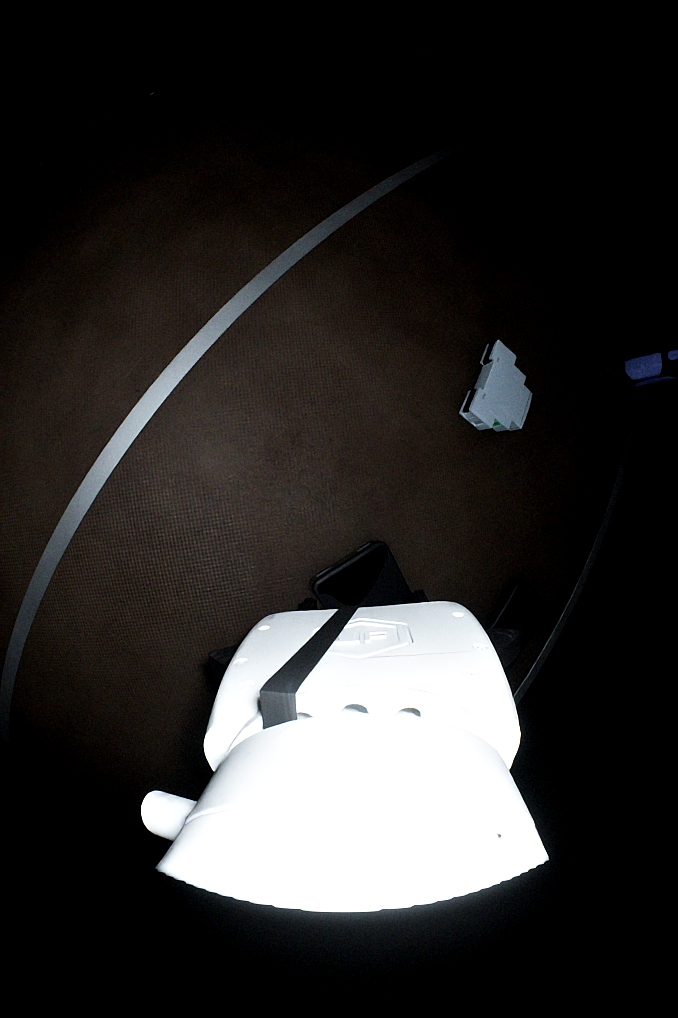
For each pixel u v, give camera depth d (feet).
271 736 0.204
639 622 6.045
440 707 0.241
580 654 5.128
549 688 4.524
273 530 0.928
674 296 8.745
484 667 0.329
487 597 1.145
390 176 1.095
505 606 1.111
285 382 0.950
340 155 1.033
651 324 6.733
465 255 1.181
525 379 1.158
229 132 0.888
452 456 1.109
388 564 0.971
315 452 0.971
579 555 1.324
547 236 1.399
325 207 1.004
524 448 1.216
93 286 0.769
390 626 0.474
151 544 0.825
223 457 0.894
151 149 0.788
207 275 0.883
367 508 1.012
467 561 1.118
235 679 0.348
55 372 0.740
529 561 1.214
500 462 1.174
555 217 1.465
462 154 1.260
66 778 0.596
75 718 0.687
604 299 1.539
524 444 1.217
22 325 0.687
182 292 0.861
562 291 1.380
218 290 0.894
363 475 1.012
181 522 0.853
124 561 0.799
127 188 0.778
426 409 1.084
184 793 0.773
